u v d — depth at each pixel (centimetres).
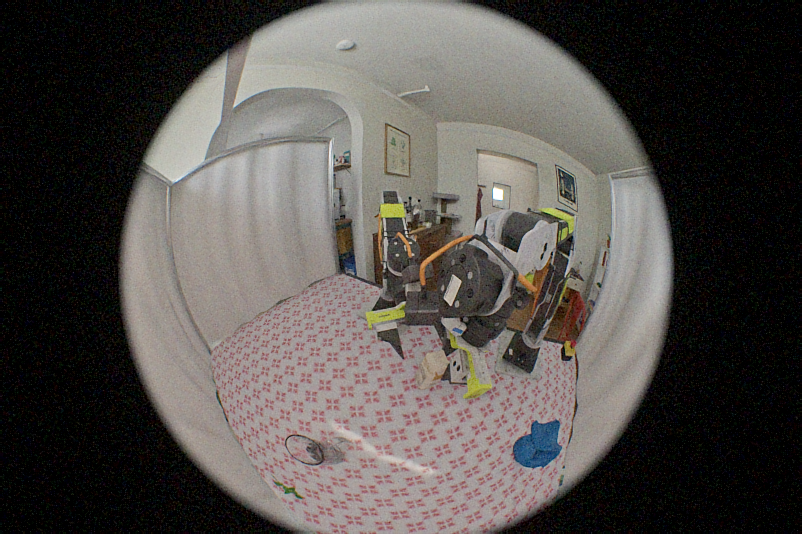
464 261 13.8
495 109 81.0
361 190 113.2
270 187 47.9
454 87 64.4
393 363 44.3
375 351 48.3
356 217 125.9
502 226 16.3
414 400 32.8
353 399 32.3
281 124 100.8
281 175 49.7
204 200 16.7
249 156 29.8
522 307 14.1
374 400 32.7
